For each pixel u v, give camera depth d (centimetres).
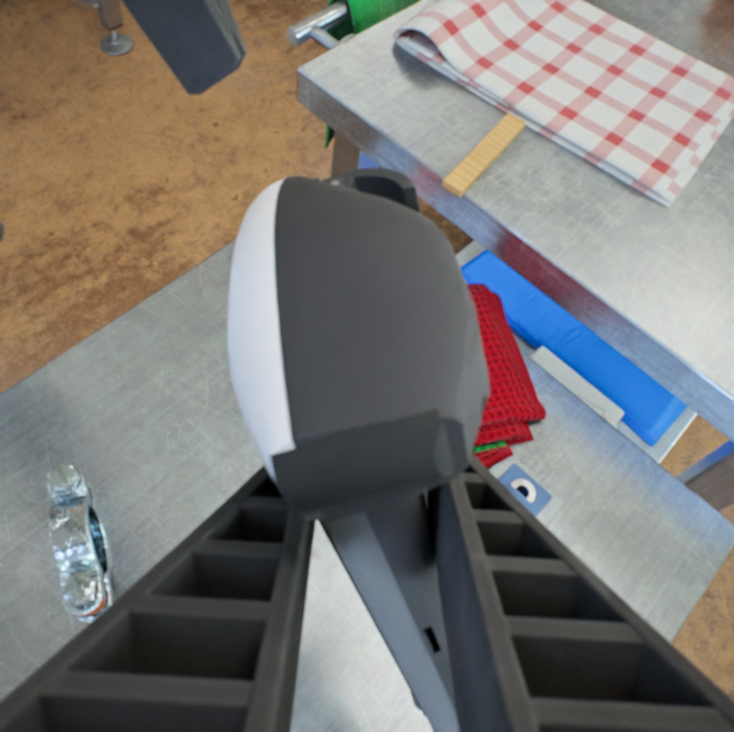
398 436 7.4
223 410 53.6
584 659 8.7
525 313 125.8
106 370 54.4
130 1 13.9
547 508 50.1
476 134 61.7
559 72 66.8
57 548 40.5
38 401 52.4
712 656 127.9
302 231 9.9
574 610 10.0
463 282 9.1
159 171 176.4
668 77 68.1
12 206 165.4
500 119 63.1
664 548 51.6
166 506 49.2
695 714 7.4
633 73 68.0
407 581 12.9
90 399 52.9
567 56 68.3
